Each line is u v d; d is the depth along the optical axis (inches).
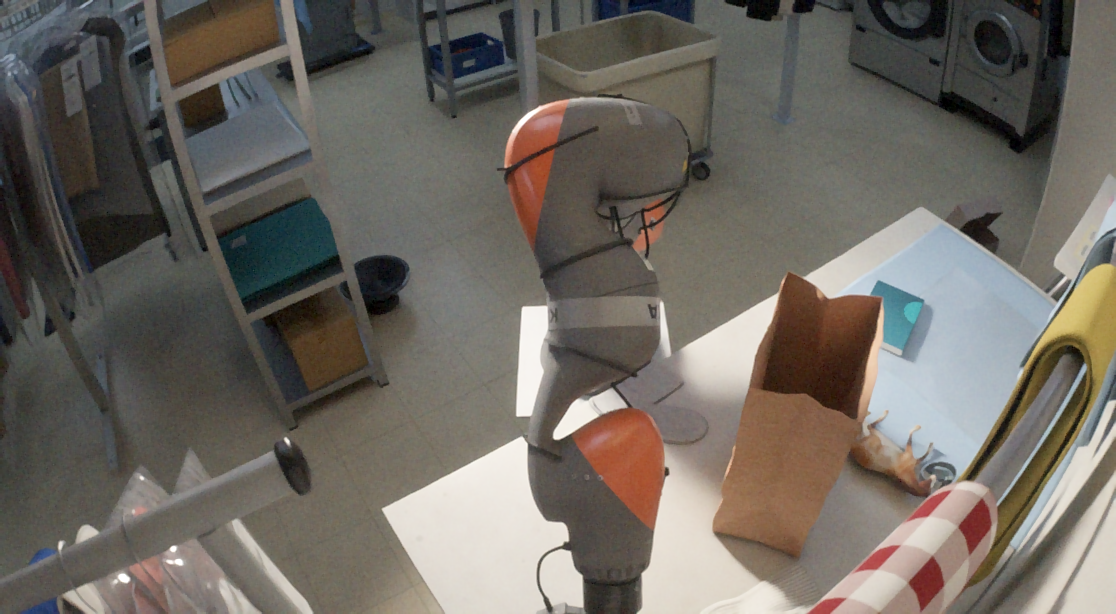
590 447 30.40
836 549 40.27
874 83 182.47
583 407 50.68
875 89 179.02
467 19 231.16
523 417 54.45
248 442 92.35
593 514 29.87
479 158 151.18
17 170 51.40
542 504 30.46
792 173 142.59
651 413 49.65
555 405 31.14
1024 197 136.44
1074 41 57.07
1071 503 23.18
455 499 44.84
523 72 113.57
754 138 154.77
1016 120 149.09
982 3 140.79
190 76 62.33
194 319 113.64
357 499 85.32
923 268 61.33
